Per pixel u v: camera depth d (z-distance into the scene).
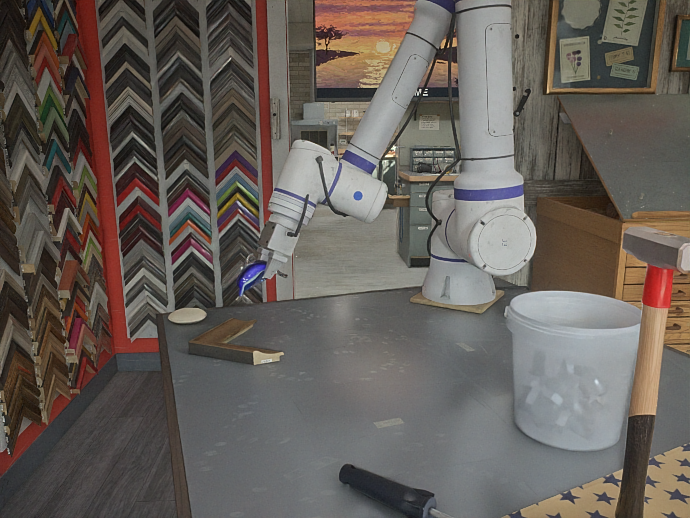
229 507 0.704
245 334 1.303
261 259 1.255
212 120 2.844
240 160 2.916
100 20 2.746
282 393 1.009
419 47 1.311
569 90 2.827
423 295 1.552
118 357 3.161
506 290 1.645
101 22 2.745
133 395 2.890
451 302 1.475
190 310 1.416
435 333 1.301
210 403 0.973
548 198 2.890
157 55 2.787
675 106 2.589
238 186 2.946
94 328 2.775
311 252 6.270
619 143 2.390
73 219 2.527
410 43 1.316
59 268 2.435
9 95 2.071
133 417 2.667
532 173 2.971
